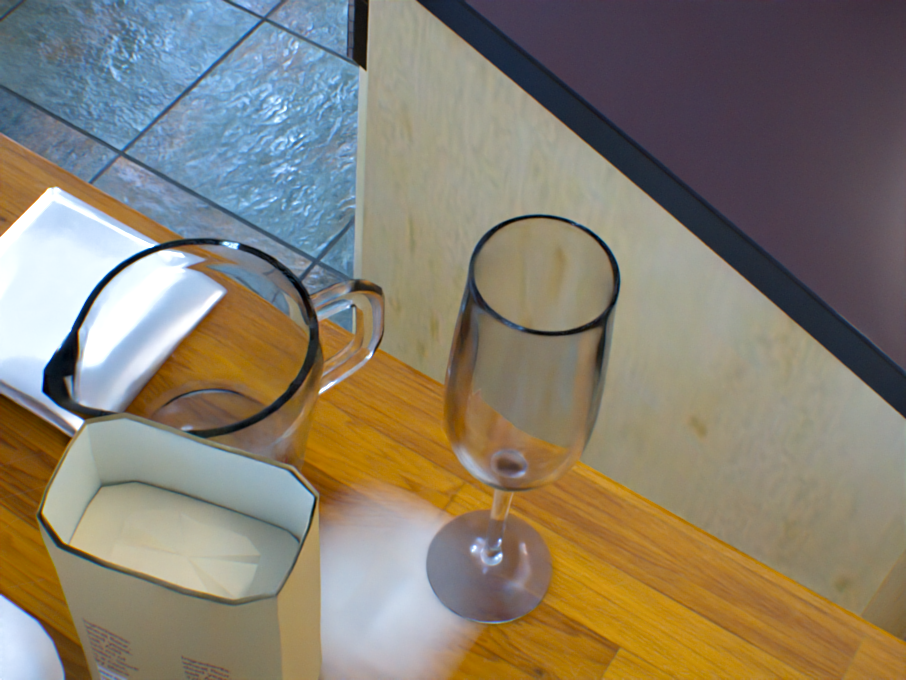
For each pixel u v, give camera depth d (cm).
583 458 125.0
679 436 111.3
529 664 65.6
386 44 115.1
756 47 102.0
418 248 128.7
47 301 74.6
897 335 88.0
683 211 95.1
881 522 96.9
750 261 92.3
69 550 51.6
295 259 193.9
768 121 97.8
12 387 70.3
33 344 72.3
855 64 101.8
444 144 116.2
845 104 99.4
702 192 93.5
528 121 105.4
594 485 71.4
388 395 73.6
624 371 112.7
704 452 109.8
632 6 103.5
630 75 99.3
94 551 55.2
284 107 209.8
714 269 97.3
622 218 102.5
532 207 110.9
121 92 209.5
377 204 130.5
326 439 71.8
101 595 53.2
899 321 88.6
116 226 78.5
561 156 104.4
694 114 97.6
